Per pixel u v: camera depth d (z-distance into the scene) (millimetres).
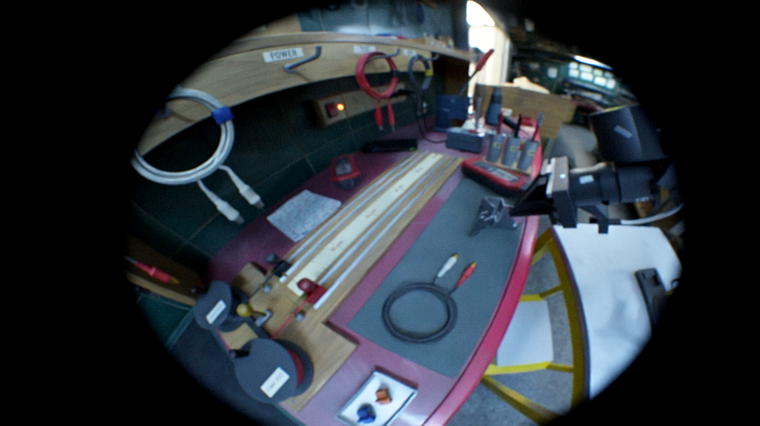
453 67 763
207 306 191
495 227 322
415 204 368
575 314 190
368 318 234
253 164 352
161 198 198
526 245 293
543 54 2571
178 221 243
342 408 134
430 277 271
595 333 147
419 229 342
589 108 3129
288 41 107
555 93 3405
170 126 77
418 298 250
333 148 536
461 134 504
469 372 170
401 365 186
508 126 698
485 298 238
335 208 398
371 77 482
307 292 230
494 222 313
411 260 295
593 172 144
